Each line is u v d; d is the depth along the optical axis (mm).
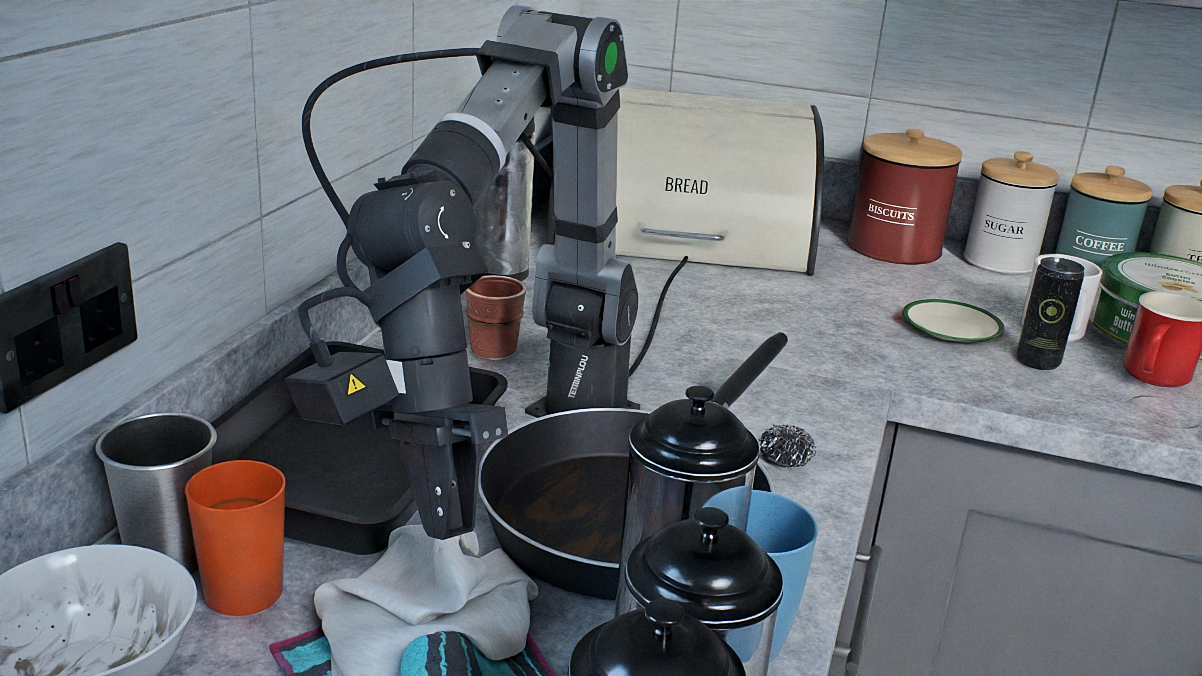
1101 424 1289
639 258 1658
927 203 1673
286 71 1114
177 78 963
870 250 1722
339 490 1056
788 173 1637
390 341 807
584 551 993
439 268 779
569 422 1126
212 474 898
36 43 813
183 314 1033
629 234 1642
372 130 1298
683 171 1640
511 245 1508
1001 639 1435
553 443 1120
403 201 788
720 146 1657
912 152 1667
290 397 1175
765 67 1838
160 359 1014
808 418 1252
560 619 916
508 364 1319
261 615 895
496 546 999
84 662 825
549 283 1156
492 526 1026
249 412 1106
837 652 1076
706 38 1850
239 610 887
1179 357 1366
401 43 1324
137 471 869
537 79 904
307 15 1130
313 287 1239
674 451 724
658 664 524
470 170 831
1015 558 1388
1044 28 1691
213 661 845
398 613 850
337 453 1114
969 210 1811
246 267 1113
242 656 852
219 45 1008
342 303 1284
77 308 891
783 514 890
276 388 1149
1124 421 1300
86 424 939
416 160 827
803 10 1787
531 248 1663
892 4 1743
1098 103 1706
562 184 1087
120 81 900
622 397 1234
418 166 831
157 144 955
